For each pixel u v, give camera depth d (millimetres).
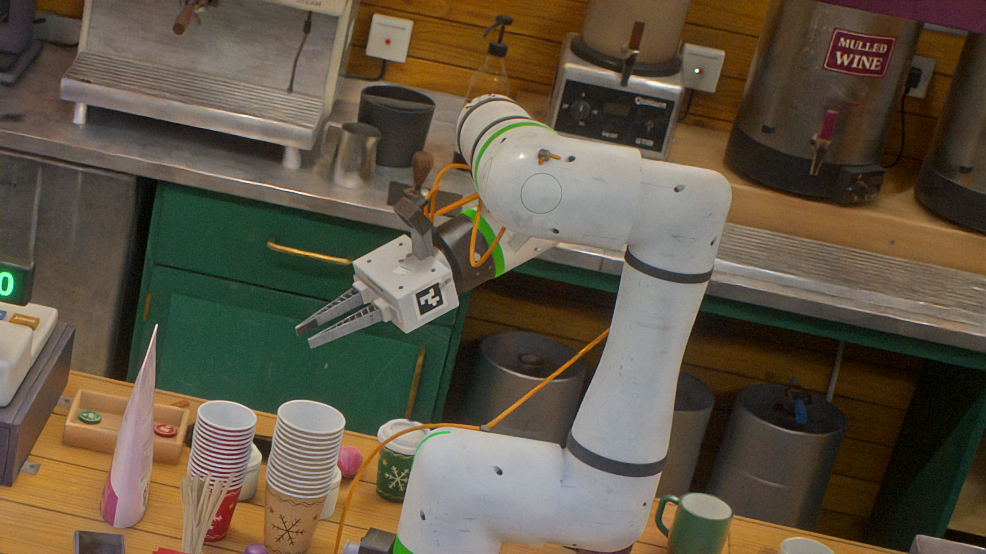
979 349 4235
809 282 4277
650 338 2702
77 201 4468
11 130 4390
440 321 4434
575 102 4431
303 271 4436
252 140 4550
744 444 4599
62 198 4471
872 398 4974
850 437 5027
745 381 5010
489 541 2841
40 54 4821
